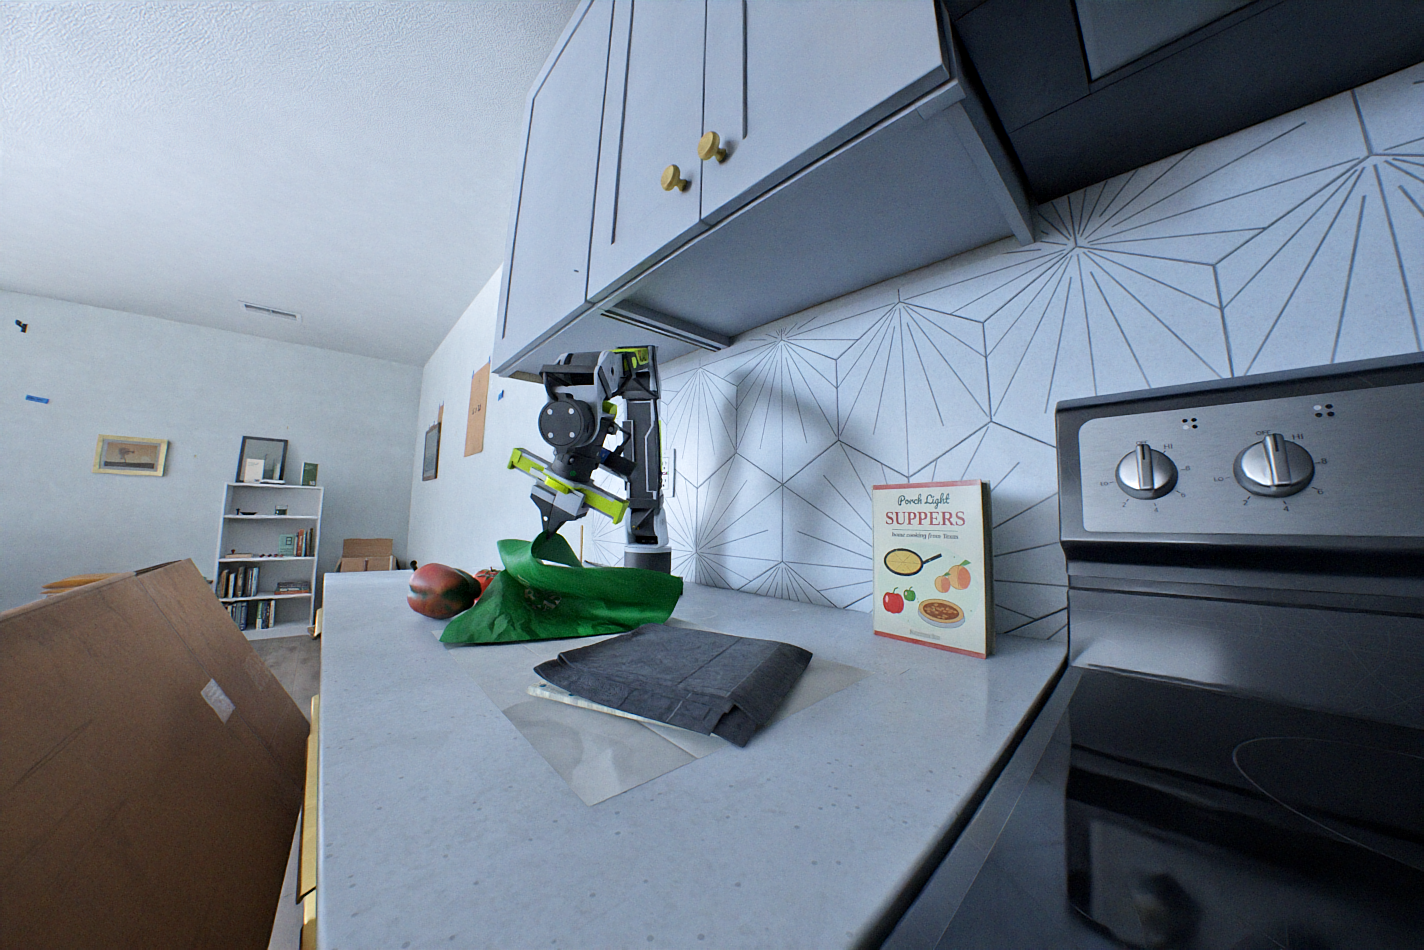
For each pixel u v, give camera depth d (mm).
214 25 1101
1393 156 329
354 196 1844
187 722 417
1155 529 363
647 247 626
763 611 694
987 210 521
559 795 222
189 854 329
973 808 224
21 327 2515
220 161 1592
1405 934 125
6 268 2249
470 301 2906
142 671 397
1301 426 310
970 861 177
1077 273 509
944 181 478
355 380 3873
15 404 2499
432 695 336
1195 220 429
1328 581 303
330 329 3302
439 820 196
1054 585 501
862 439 713
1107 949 131
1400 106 326
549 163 1029
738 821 206
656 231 613
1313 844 167
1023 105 402
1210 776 222
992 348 578
